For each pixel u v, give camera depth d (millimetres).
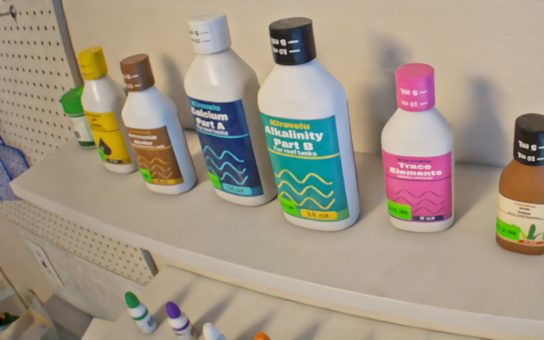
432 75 354
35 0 543
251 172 418
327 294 349
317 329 647
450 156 375
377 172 492
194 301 679
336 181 382
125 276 800
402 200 389
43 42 573
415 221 396
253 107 404
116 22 541
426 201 386
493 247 385
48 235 851
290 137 363
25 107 659
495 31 438
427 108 360
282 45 338
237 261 366
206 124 401
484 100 471
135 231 392
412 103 354
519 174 346
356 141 529
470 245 388
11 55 612
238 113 392
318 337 633
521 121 340
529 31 431
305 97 348
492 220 417
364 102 504
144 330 596
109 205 425
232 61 391
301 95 348
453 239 395
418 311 333
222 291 705
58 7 548
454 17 441
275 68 357
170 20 518
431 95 359
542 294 334
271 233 401
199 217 418
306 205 392
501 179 360
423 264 368
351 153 395
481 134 489
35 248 931
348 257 376
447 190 386
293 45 339
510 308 324
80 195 436
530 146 331
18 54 605
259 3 481
